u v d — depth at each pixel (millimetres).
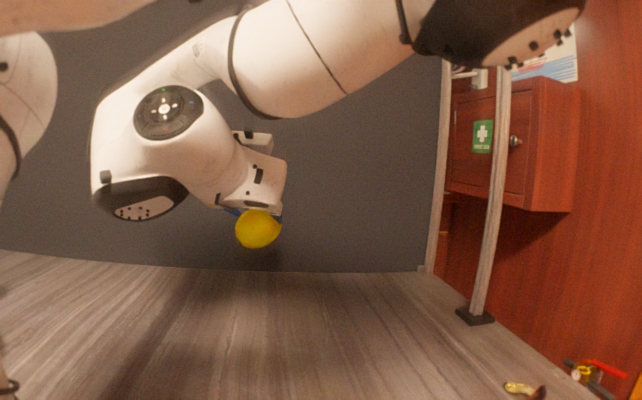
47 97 158
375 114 793
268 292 681
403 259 858
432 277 826
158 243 743
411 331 549
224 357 435
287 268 807
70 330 417
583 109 651
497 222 562
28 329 386
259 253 790
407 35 200
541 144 647
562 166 666
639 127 501
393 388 393
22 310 430
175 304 575
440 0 150
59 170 672
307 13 226
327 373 422
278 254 798
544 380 383
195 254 763
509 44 149
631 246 515
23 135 140
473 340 513
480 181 862
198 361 416
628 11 487
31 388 276
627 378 464
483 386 387
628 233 526
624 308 511
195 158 311
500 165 548
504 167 550
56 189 676
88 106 667
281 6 235
